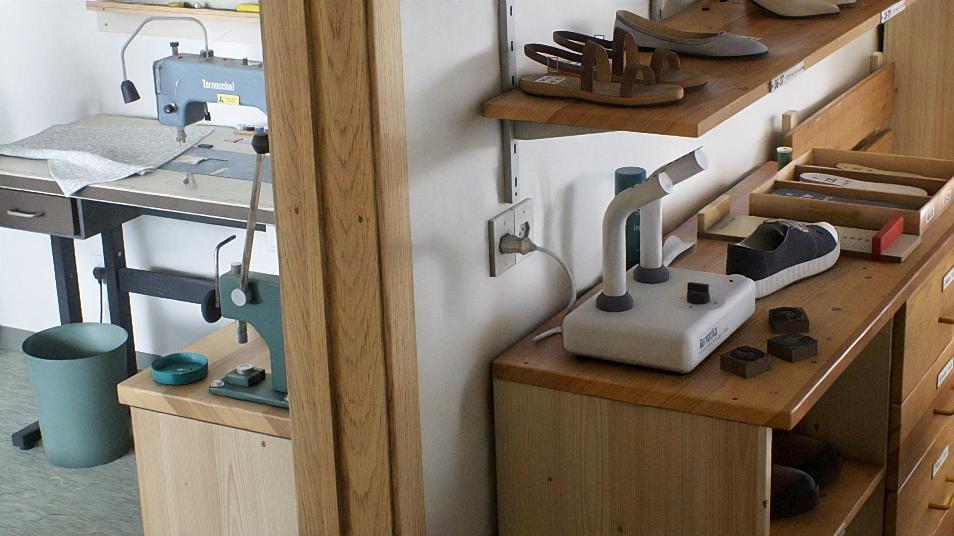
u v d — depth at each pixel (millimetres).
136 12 4438
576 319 2481
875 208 3006
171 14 4385
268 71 2232
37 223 4130
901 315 2831
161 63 4091
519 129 2494
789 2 2886
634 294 2561
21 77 4798
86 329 4461
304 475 2410
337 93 2190
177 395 2821
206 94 4053
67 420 4288
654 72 2421
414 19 2246
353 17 2144
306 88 2196
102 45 4622
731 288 2571
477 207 2462
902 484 2961
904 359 2855
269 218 3770
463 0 2352
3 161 4221
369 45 2152
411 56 2251
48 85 4759
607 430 2458
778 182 3201
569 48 2485
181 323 4784
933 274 2956
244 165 4110
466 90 2391
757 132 3458
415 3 2243
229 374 2820
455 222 2411
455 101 2368
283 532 2793
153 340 4855
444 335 2425
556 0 2599
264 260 4574
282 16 2196
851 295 2722
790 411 2310
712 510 2414
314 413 2367
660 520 2460
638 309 2500
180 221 4675
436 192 2354
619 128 2306
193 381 2867
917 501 3065
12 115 4858
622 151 2885
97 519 4069
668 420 2404
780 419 2315
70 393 4259
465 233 2441
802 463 2833
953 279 3084
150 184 3982
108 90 4659
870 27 2877
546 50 2445
